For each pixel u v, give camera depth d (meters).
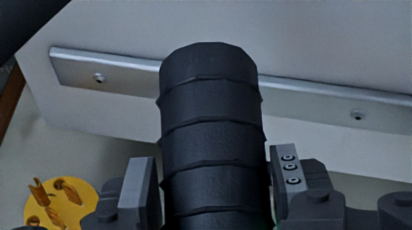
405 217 0.169
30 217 0.357
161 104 0.230
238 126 0.218
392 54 0.277
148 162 0.219
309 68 0.295
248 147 0.217
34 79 0.346
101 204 0.206
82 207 0.356
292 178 0.197
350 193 0.392
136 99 0.340
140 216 0.192
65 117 0.368
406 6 0.255
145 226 0.193
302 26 0.276
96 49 0.316
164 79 0.231
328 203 0.180
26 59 0.334
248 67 0.231
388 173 0.344
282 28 0.279
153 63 0.311
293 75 0.301
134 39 0.305
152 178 0.214
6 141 0.426
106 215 0.182
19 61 0.337
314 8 0.267
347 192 0.393
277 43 0.287
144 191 0.200
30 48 0.326
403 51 0.274
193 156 0.214
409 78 0.286
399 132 0.307
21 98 0.440
